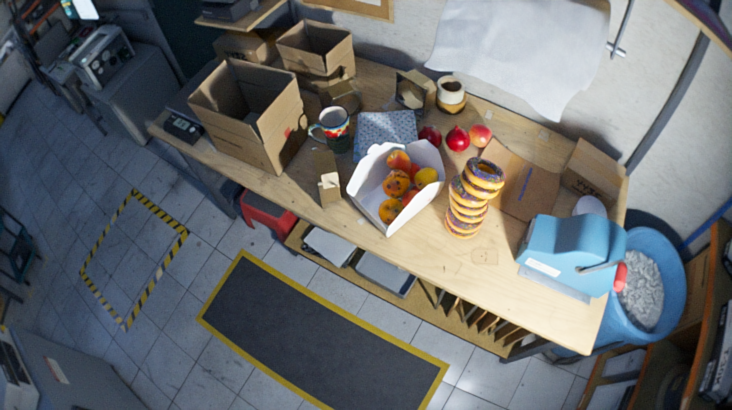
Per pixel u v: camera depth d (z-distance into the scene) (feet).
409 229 3.422
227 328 5.937
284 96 3.251
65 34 7.054
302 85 4.336
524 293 3.038
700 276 2.982
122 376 5.513
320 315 5.963
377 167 3.450
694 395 1.907
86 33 7.341
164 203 7.285
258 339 5.824
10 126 10.643
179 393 5.393
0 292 5.867
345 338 5.755
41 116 10.094
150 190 7.493
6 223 7.696
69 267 6.721
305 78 4.176
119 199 7.479
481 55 2.418
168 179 7.581
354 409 5.194
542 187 3.500
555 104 2.400
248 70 3.567
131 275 6.535
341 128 3.464
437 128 3.946
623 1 2.086
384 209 3.305
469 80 4.047
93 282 6.504
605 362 4.758
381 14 3.831
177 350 5.781
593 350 3.890
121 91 6.630
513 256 3.209
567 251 2.590
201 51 6.522
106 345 5.817
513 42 2.242
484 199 2.882
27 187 8.265
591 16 1.821
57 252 6.949
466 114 4.017
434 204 3.521
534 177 3.562
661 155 3.049
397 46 4.188
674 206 3.389
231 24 3.888
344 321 5.889
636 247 3.668
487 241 3.301
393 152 3.397
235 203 7.120
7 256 6.406
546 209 3.383
